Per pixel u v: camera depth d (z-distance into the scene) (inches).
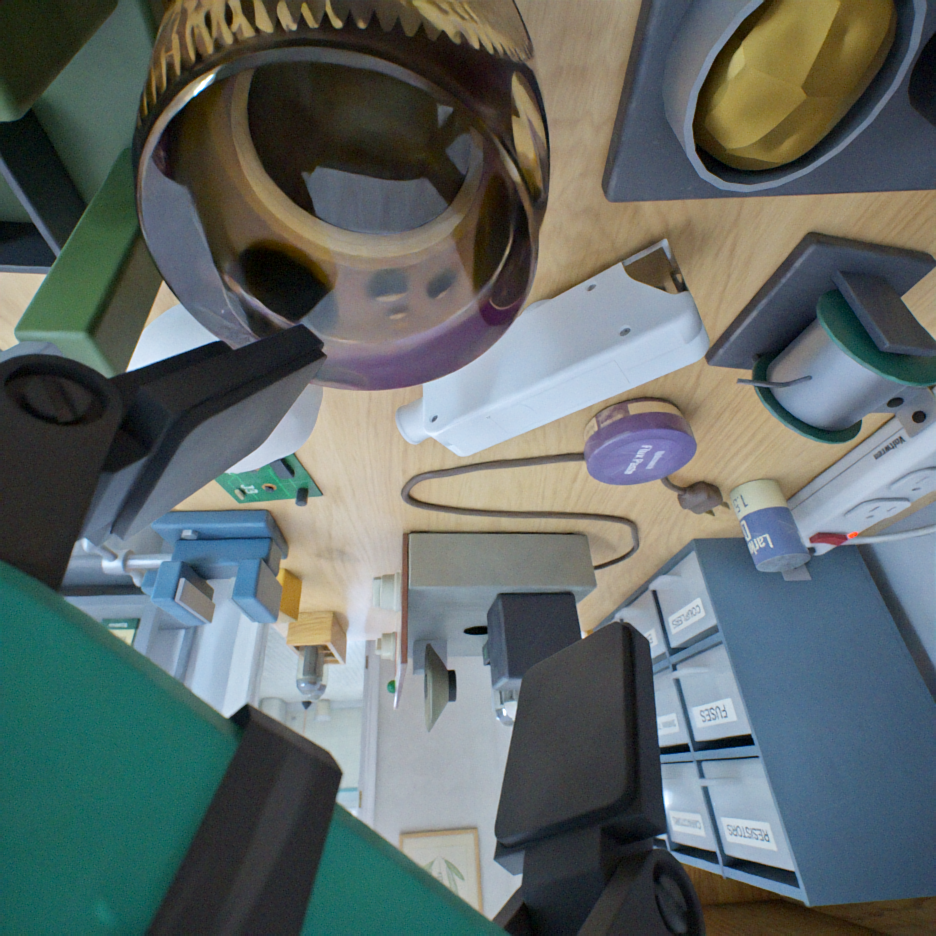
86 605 55.45
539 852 3.20
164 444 2.60
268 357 3.17
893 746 14.82
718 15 4.63
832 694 15.50
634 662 3.79
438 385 9.07
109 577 62.92
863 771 14.42
